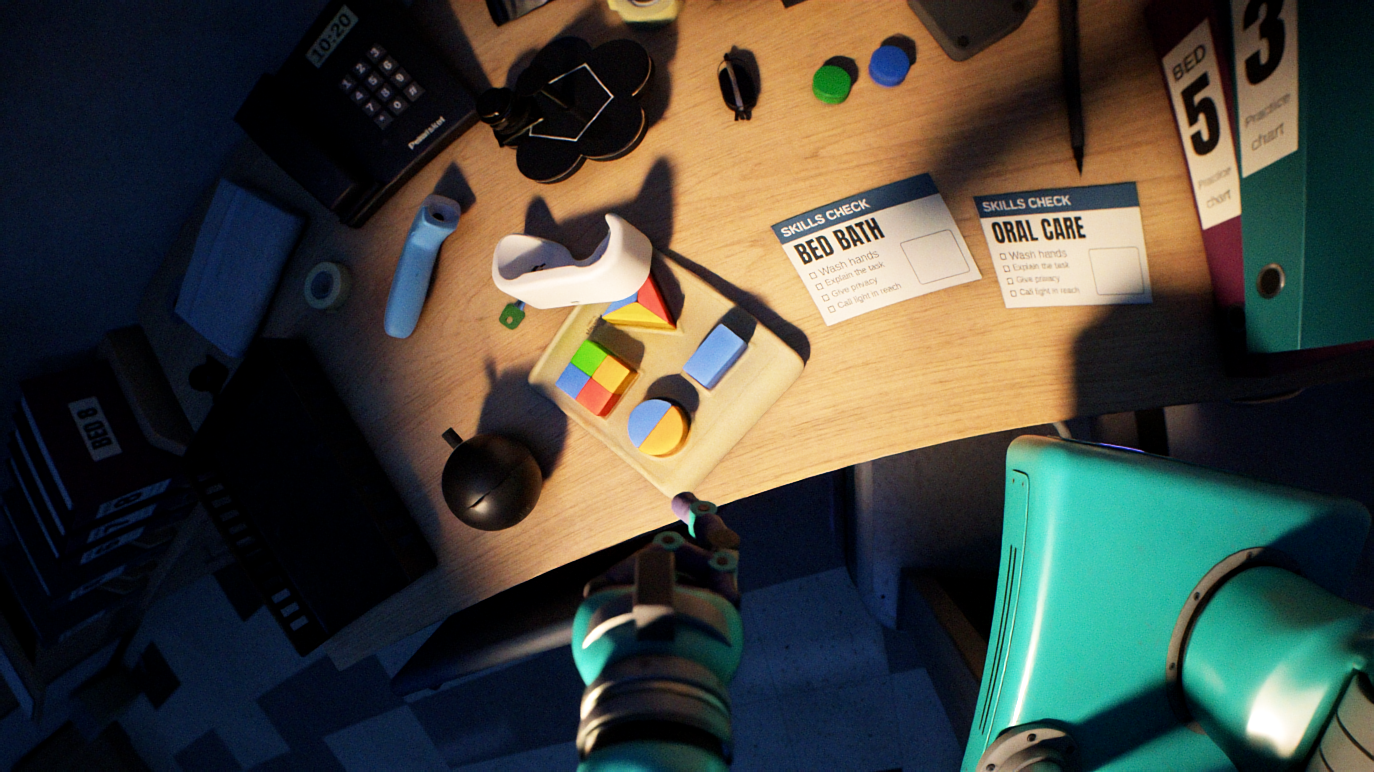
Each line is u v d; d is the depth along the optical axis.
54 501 0.467
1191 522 0.146
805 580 1.088
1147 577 0.182
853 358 0.304
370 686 1.823
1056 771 0.257
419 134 0.234
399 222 0.318
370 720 1.943
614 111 0.191
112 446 0.486
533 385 0.399
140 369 0.482
